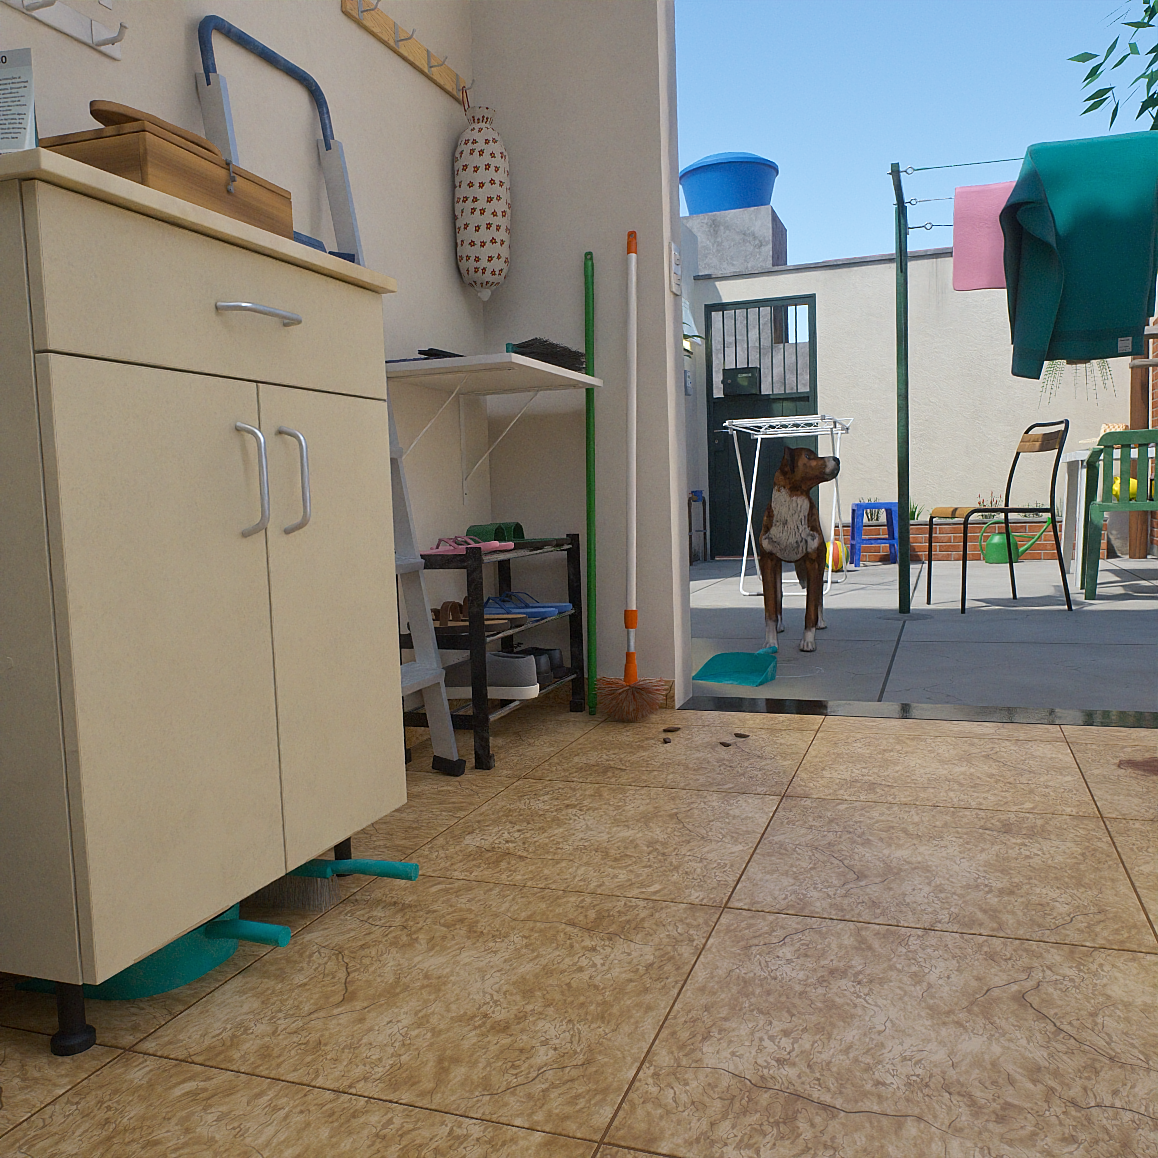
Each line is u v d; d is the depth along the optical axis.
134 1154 0.901
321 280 1.371
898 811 1.774
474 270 2.559
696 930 1.321
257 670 1.241
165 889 1.093
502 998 1.159
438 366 2.105
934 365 7.782
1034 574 6.152
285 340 1.296
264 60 1.882
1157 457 4.616
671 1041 1.056
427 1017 1.122
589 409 2.626
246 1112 0.958
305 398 1.336
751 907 1.387
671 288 2.629
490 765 2.138
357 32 2.179
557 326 2.692
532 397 2.561
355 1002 1.162
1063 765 2.024
